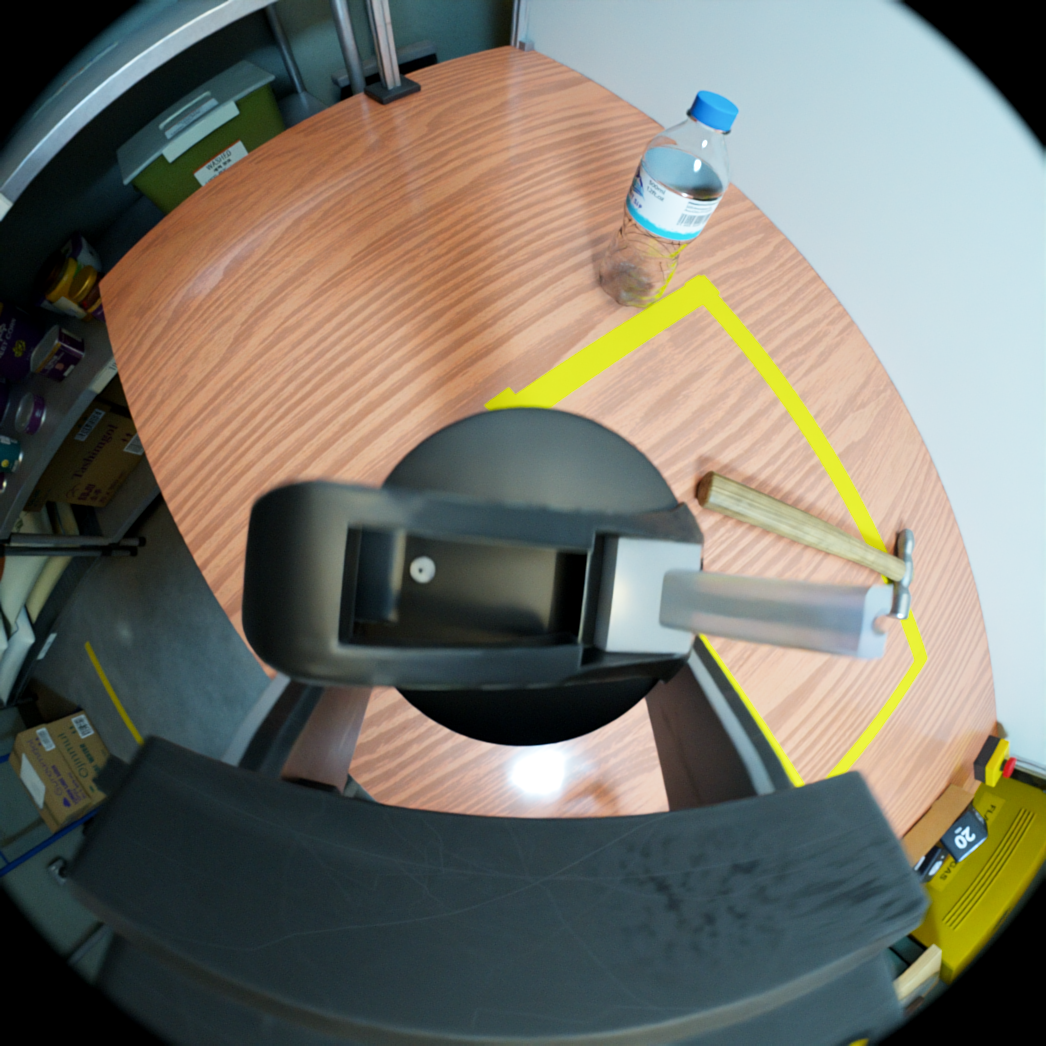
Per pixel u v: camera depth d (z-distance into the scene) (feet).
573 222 1.108
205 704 3.073
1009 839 0.858
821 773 1.038
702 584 0.198
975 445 0.922
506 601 0.245
